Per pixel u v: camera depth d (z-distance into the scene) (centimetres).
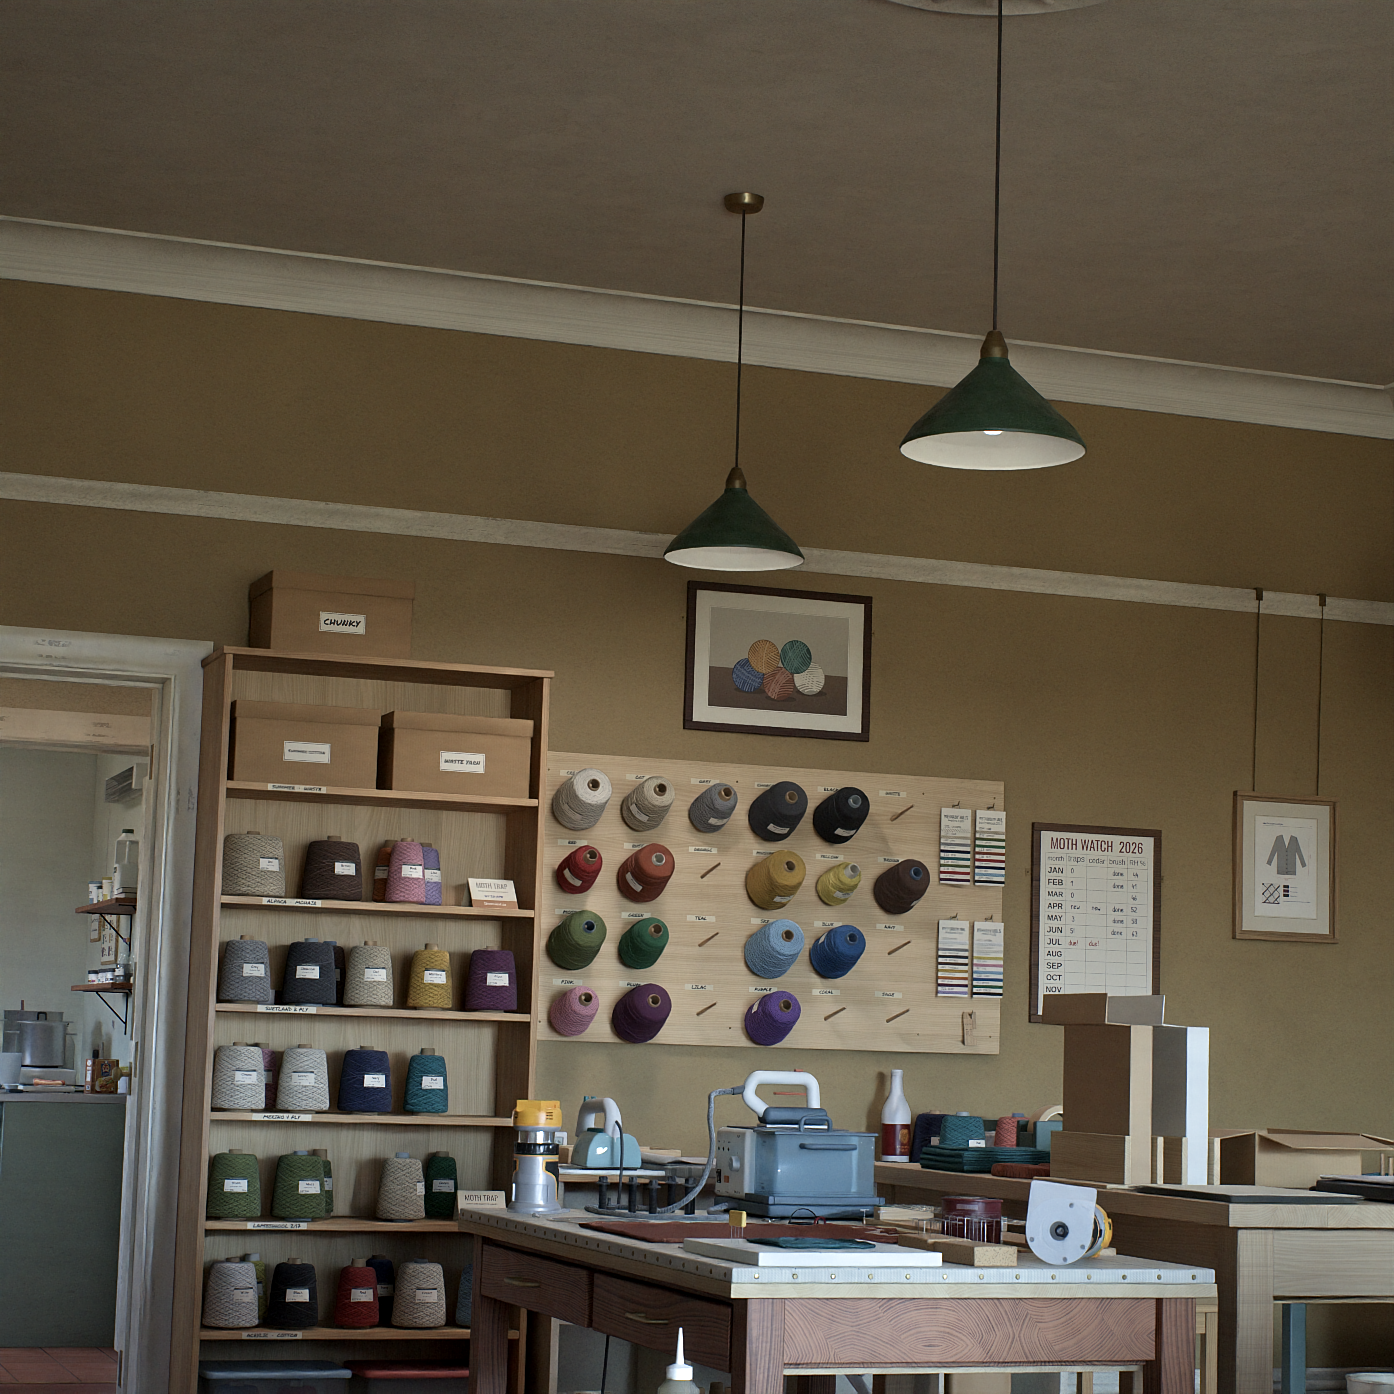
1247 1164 511.3
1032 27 587.3
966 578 841.7
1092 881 845.4
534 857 757.1
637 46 605.5
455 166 691.7
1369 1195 469.0
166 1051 749.0
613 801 795.4
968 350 843.5
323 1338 723.7
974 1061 827.9
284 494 775.9
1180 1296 441.9
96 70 630.2
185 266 769.4
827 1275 422.9
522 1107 545.6
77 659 751.3
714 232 740.6
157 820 766.0
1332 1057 868.1
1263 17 577.6
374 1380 756.9
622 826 795.6
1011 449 544.5
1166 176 682.6
